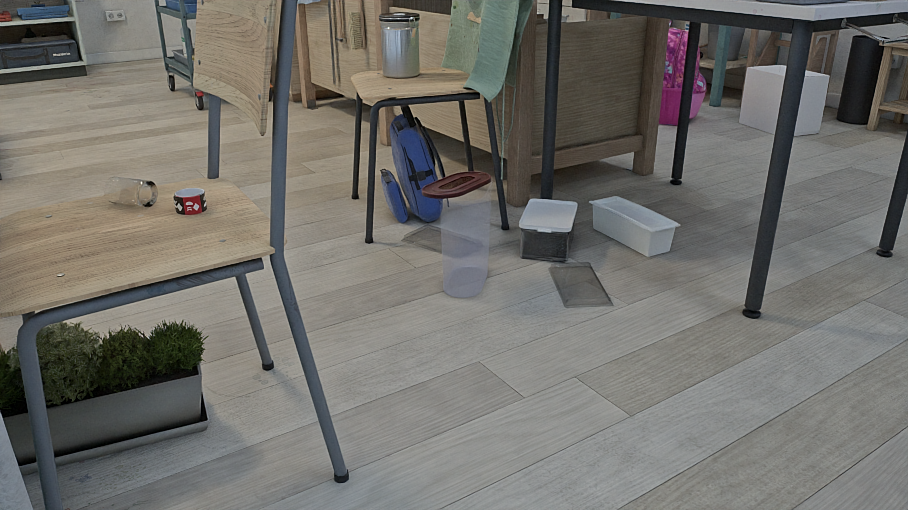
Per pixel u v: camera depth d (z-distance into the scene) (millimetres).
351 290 1894
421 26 2787
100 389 1229
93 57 5363
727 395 1451
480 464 1267
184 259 993
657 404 1426
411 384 1496
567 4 4446
